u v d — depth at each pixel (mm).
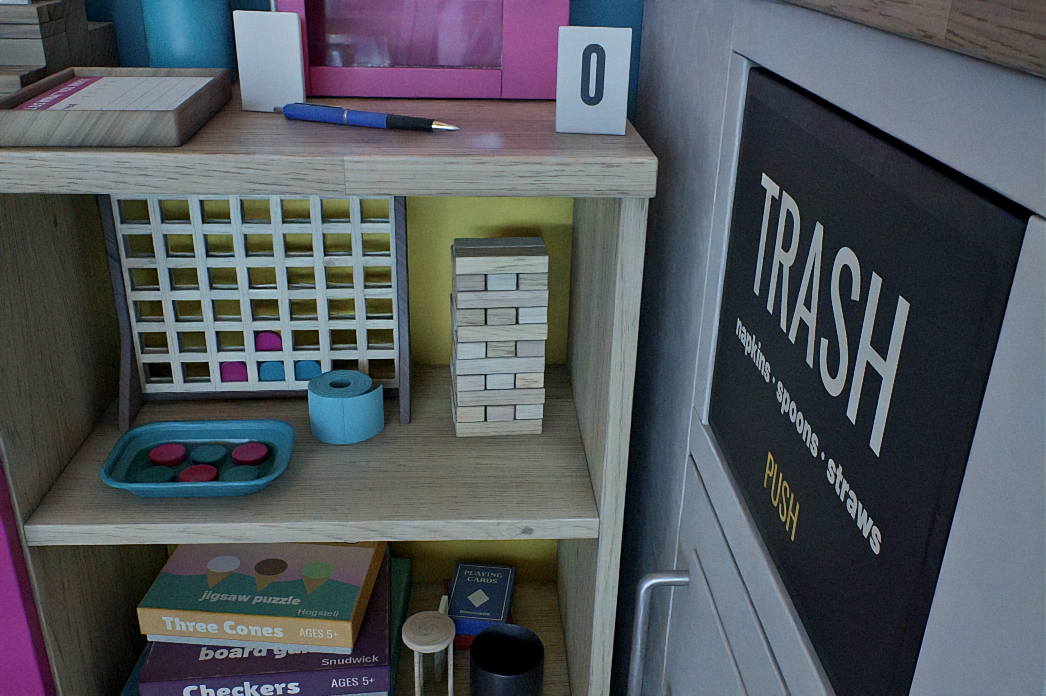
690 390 650
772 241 480
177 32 735
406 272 831
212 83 665
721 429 577
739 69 532
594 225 748
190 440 791
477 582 1009
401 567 1011
